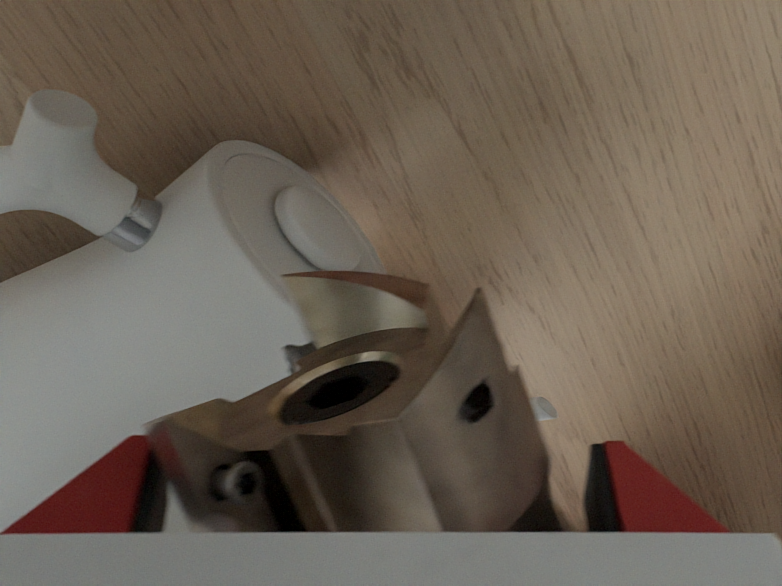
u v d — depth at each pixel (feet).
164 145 1.982
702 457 2.706
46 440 1.817
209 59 1.864
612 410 2.563
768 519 2.907
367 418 0.648
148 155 1.996
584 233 2.176
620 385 2.502
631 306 2.326
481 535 0.558
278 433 0.678
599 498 0.724
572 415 2.569
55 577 0.514
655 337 2.396
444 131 1.988
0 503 1.821
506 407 0.682
